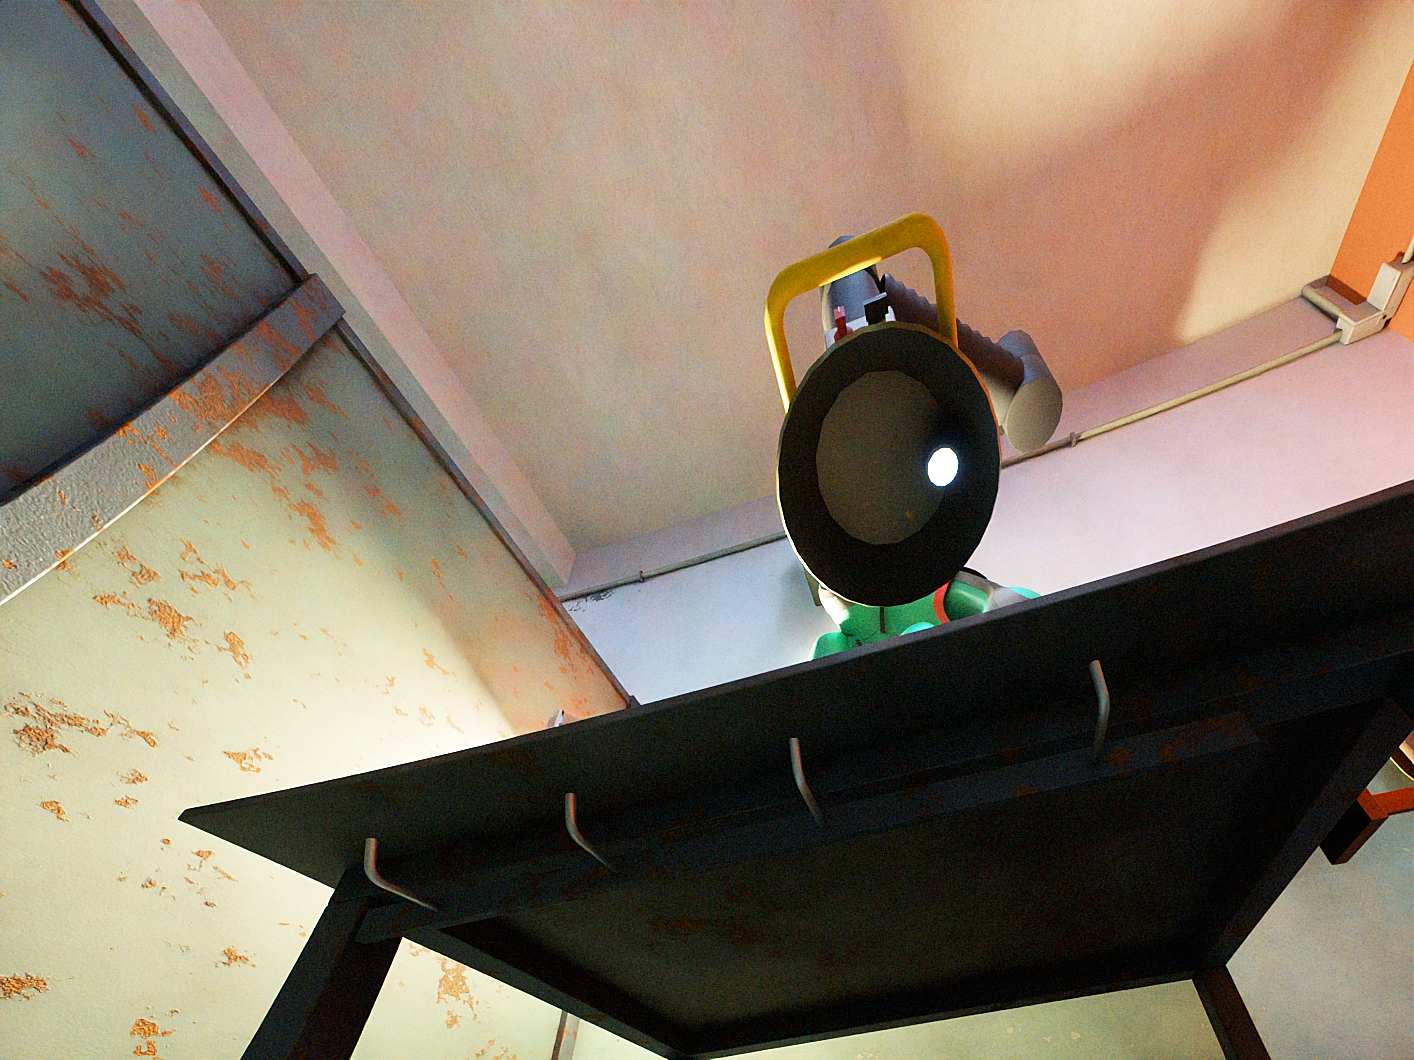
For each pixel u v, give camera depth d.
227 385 0.817
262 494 0.829
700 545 2.087
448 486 1.151
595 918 0.638
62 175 0.758
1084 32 1.510
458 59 1.476
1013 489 1.795
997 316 1.837
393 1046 0.818
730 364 1.862
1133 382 1.927
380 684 0.914
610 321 1.775
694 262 1.697
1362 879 0.956
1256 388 1.734
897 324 0.576
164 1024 0.622
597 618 1.988
